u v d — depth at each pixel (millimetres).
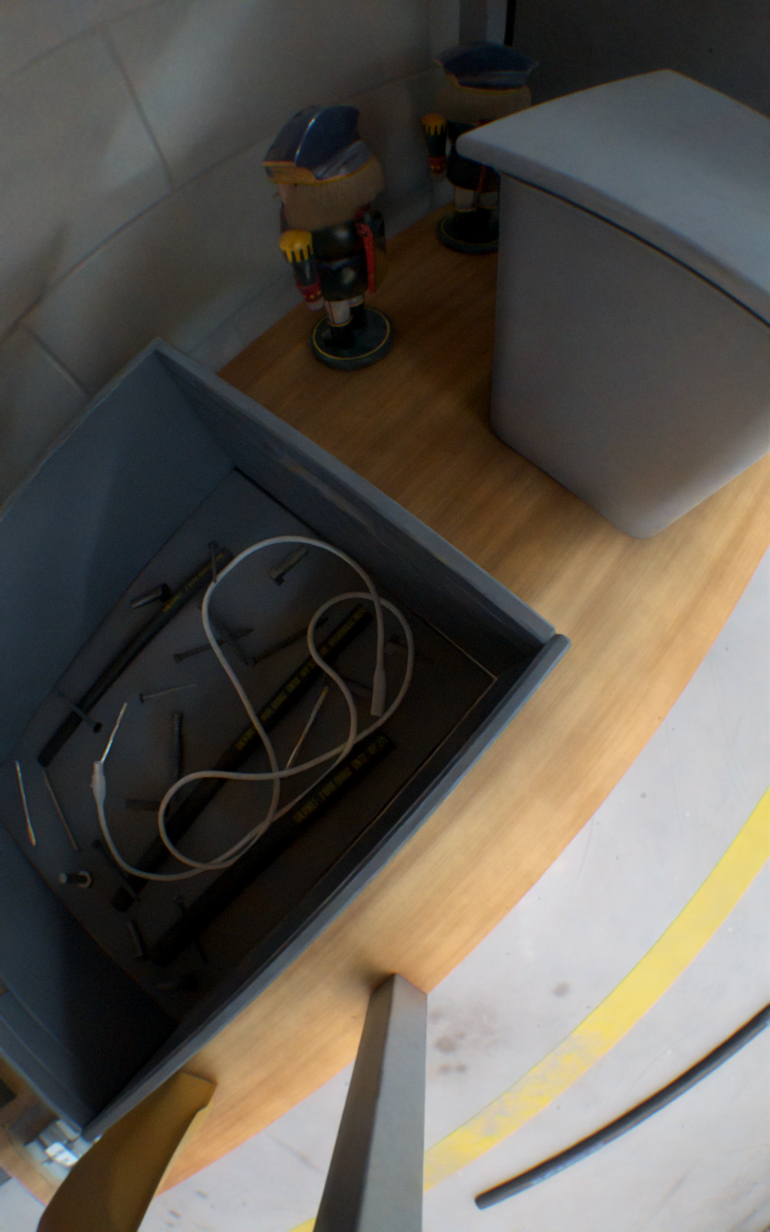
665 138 188
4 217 234
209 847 419
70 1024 289
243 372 522
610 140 186
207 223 402
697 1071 513
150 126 263
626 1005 560
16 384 366
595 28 300
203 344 539
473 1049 559
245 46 243
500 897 416
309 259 344
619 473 390
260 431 298
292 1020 399
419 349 518
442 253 548
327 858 415
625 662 449
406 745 430
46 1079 222
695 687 637
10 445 406
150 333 462
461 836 428
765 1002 542
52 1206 178
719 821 603
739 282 167
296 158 252
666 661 448
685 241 169
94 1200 183
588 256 223
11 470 427
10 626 353
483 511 479
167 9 165
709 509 473
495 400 436
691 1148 492
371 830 367
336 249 355
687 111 200
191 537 472
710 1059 518
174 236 386
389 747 411
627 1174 490
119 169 280
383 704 427
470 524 477
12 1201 454
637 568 464
